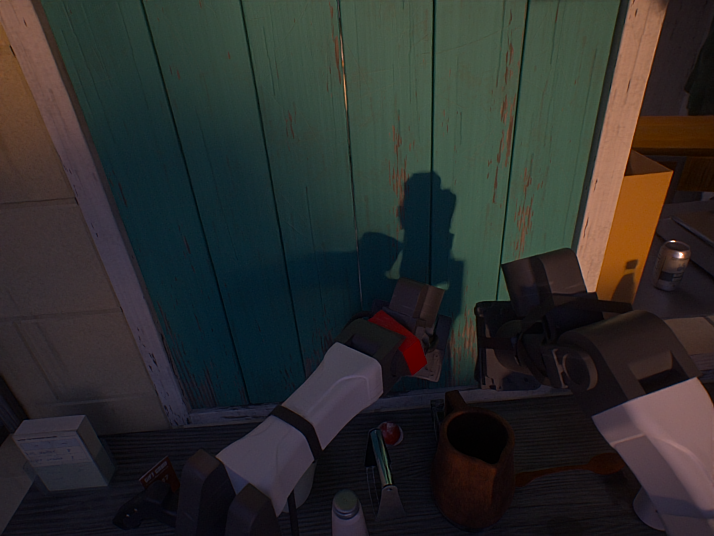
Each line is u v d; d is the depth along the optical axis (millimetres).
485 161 696
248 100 634
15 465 988
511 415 916
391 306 590
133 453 902
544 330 417
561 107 660
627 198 1003
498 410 928
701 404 325
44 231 708
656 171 1029
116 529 775
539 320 421
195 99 630
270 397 932
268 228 737
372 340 530
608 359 335
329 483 820
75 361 847
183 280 778
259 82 622
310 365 891
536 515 746
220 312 816
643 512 717
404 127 664
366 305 825
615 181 712
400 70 624
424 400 945
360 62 616
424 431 899
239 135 659
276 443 425
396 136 670
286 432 434
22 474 1010
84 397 900
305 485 757
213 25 585
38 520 800
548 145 688
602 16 601
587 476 796
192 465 410
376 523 753
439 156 688
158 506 702
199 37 591
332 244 757
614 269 1100
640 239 1061
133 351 841
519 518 744
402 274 794
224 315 821
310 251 761
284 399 937
